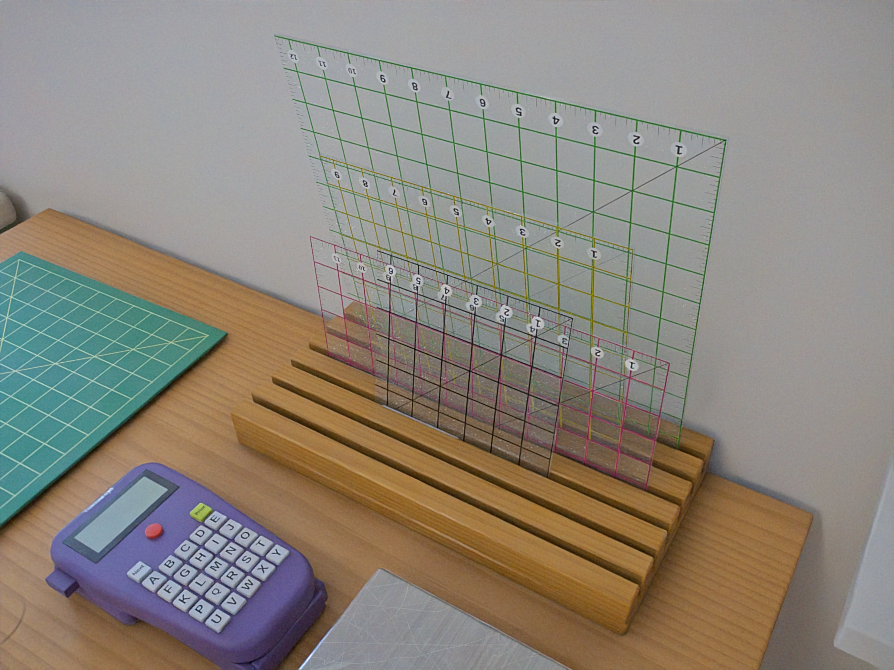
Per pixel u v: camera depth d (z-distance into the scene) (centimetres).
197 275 93.2
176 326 85.0
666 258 53.5
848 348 58.7
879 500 46.6
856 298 56.3
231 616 55.8
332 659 54.0
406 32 63.6
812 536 70.4
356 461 66.7
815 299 58.0
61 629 60.6
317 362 75.7
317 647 54.7
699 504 67.6
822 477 66.3
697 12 51.4
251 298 89.8
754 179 55.4
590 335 58.1
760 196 55.9
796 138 52.5
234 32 73.2
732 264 59.9
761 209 56.3
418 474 66.1
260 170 81.9
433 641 54.7
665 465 65.9
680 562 63.5
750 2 49.4
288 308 88.3
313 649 58.9
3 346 83.3
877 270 54.5
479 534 61.3
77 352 82.3
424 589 62.3
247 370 81.1
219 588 57.2
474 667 53.3
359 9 64.7
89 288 90.3
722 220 58.3
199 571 58.7
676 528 64.6
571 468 65.5
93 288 90.2
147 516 62.5
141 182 94.1
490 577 62.9
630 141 48.7
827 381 61.1
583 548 60.0
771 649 81.4
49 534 67.0
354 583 62.8
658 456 66.2
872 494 64.7
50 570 64.4
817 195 53.8
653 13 52.8
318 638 59.5
